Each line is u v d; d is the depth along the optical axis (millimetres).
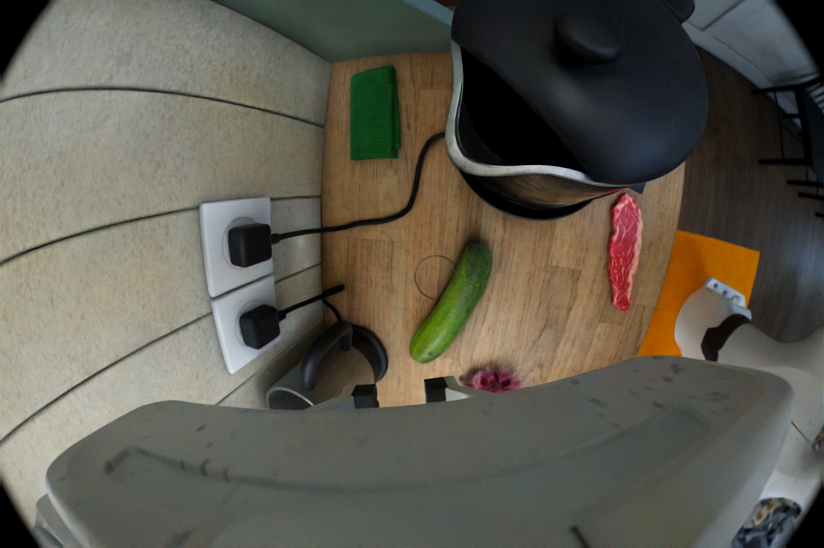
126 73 78
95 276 101
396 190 326
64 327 76
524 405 66
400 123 299
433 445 54
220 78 158
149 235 142
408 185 320
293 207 305
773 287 662
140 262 137
